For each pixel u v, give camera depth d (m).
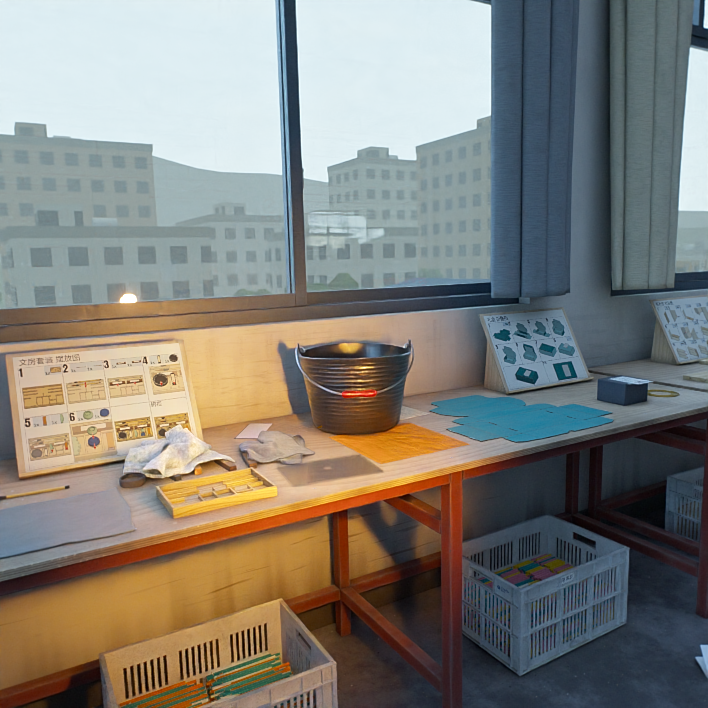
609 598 2.140
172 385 1.728
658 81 2.523
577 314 2.712
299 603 2.069
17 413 1.535
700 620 2.213
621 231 2.625
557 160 2.269
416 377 2.317
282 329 2.025
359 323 2.167
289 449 1.651
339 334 2.132
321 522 2.182
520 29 2.172
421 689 1.897
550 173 2.272
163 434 1.669
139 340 1.804
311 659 1.691
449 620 1.605
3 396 1.647
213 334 1.912
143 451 1.516
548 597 2.131
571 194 2.469
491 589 2.013
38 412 1.556
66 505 1.309
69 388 1.608
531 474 2.683
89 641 1.830
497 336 2.334
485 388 2.377
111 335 1.799
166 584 1.927
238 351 1.958
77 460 1.554
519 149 2.242
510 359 2.319
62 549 1.111
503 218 2.283
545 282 2.324
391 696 1.870
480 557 2.275
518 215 2.282
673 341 2.792
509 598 1.950
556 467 2.757
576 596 2.047
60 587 1.773
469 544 2.239
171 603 1.942
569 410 1.994
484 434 1.750
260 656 1.849
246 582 2.063
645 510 3.120
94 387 1.636
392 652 2.080
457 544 1.582
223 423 1.961
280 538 2.108
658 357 2.848
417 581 2.429
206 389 1.921
